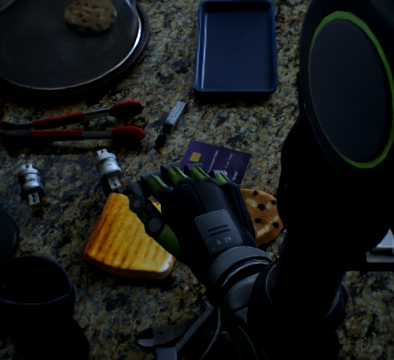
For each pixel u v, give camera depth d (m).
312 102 0.279
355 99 0.240
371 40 0.226
